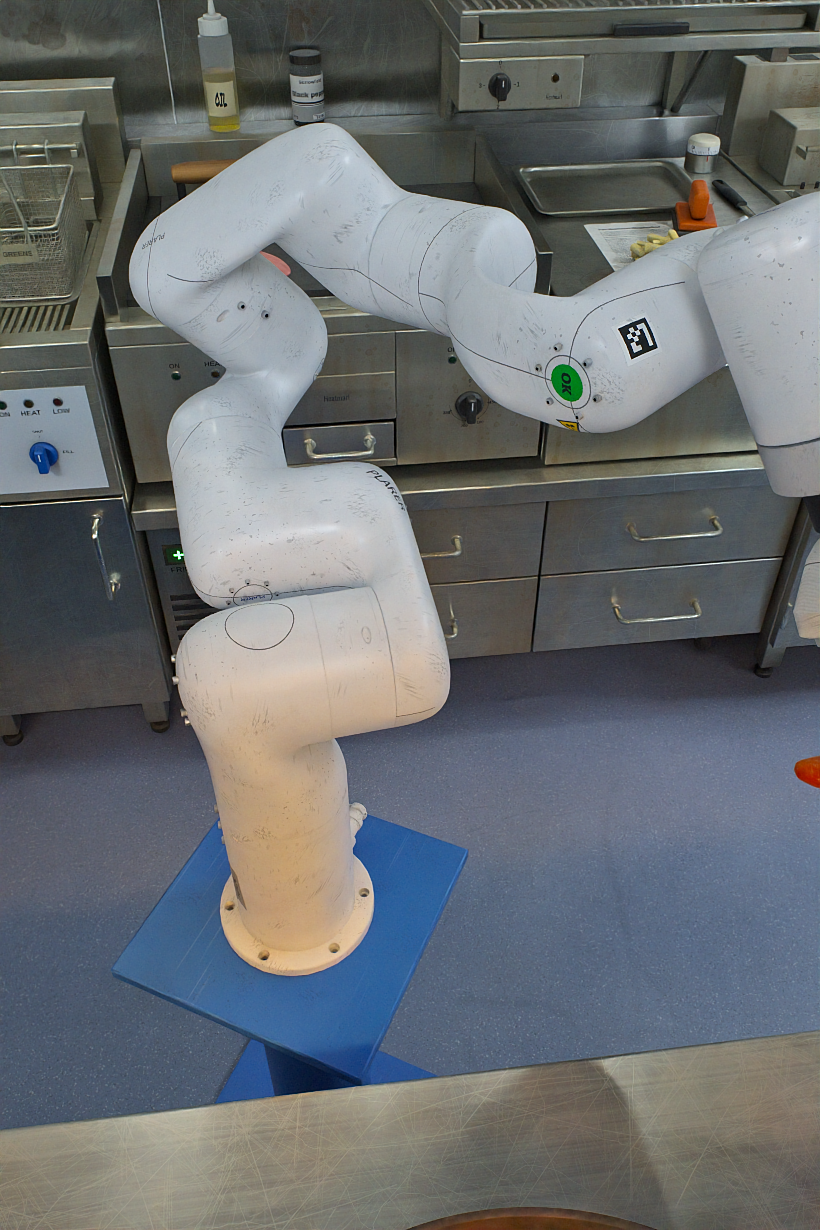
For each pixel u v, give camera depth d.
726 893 1.793
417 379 1.598
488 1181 0.606
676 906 1.773
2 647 1.804
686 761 2.023
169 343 1.511
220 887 0.843
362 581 0.683
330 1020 0.755
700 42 1.584
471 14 1.525
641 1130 0.628
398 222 0.654
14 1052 1.582
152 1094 1.532
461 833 1.893
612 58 2.064
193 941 0.805
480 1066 1.562
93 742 2.068
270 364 0.763
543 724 2.100
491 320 0.542
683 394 1.677
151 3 1.905
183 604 1.818
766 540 1.912
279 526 0.666
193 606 1.820
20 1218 0.592
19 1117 1.508
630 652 2.263
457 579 1.885
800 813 1.924
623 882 1.811
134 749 2.053
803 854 1.854
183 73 1.989
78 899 1.789
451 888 0.845
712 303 0.490
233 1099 1.514
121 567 1.719
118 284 1.506
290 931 0.768
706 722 2.102
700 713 2.121
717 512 1.852
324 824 0.701
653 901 1.781
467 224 0.615
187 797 1.960
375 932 0.810
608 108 2.115
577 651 2.266
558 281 1.597
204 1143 0.623
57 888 1.806
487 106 1.605
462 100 1.595
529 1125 0.630
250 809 0.672
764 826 1.902
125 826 1.908
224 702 0.604
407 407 1.629
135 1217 0.592
